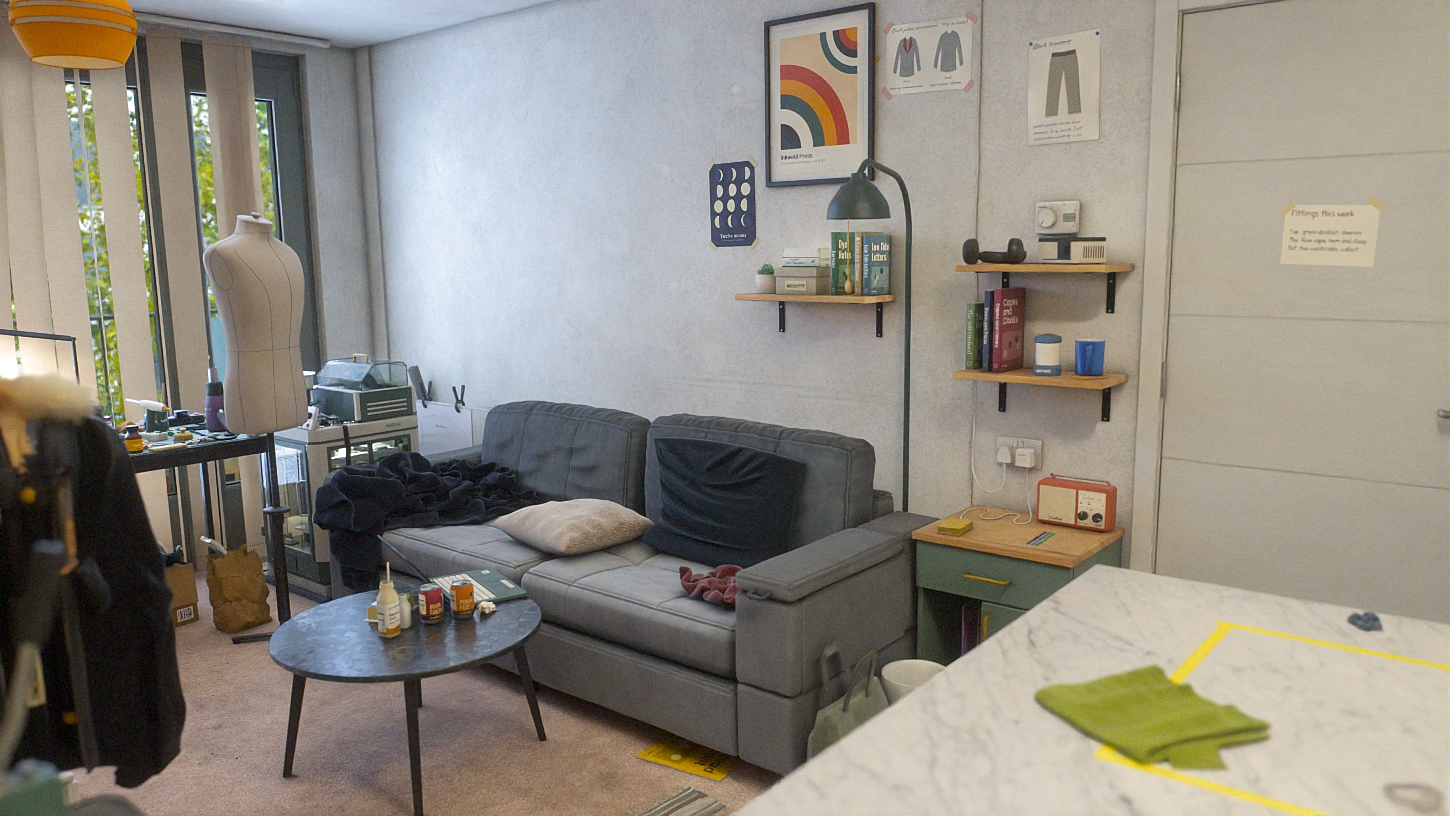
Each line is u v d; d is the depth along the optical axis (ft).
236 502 16.028
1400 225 8.125
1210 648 5.904
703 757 9.652
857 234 10.739
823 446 10.466
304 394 12.567
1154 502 9.594
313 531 14.683
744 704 8.959
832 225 11.460
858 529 10.078
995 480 10.630
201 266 15.295
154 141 14.628
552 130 14.079
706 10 12.158
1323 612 6.447
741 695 8.968
